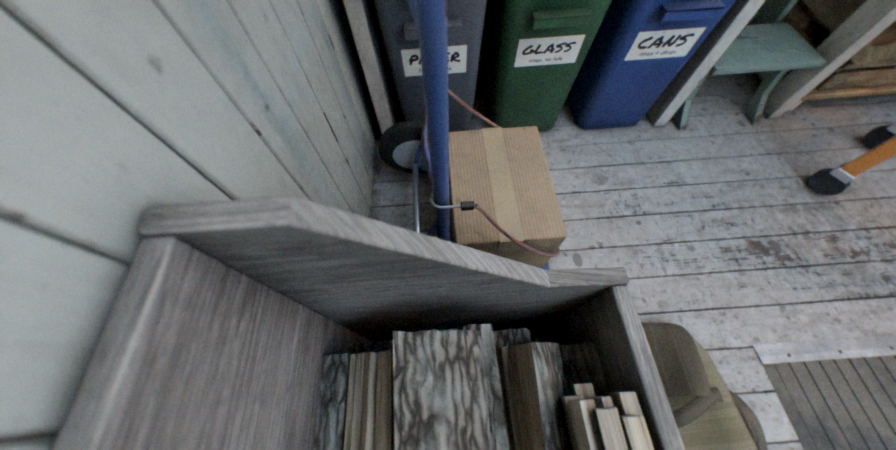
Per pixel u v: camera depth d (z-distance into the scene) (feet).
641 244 2.745
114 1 0.675
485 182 2.341
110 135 0.647
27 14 0.527
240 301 0.878
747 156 3.137
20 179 0.503
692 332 2.393
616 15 2.451
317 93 1.811
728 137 3.258
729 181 3.012
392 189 3.112
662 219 2.846
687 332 2.187
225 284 0.824
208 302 0.761
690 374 2.004
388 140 2.714
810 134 3.235
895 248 2.639
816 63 2.765
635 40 2.448
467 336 1.221
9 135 0.494
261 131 1.203
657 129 3.344
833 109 3.381
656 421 1.075
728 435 2.002
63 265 0.551
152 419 0.600
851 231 2.724
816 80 2.933
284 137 1.382
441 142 1.254
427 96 1.067
